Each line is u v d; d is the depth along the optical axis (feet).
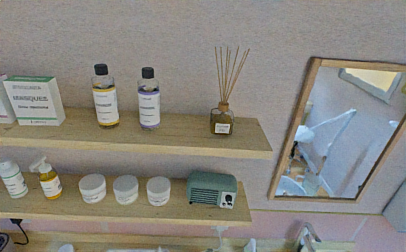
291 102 2.424
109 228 3.452
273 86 2.327
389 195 3.194
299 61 2.200
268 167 2.887
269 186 3.061
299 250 3.390
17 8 1.920
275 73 2.257
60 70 2.199
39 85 1.849
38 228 3.422
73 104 2.387
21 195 2.483
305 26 2.039
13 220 3.147
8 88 1.834
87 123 2.126
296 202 3.234
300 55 2.171
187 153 1.959
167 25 2.012
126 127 2.119
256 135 2.179
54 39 2.053
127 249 3.429
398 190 3.108
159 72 2.229
